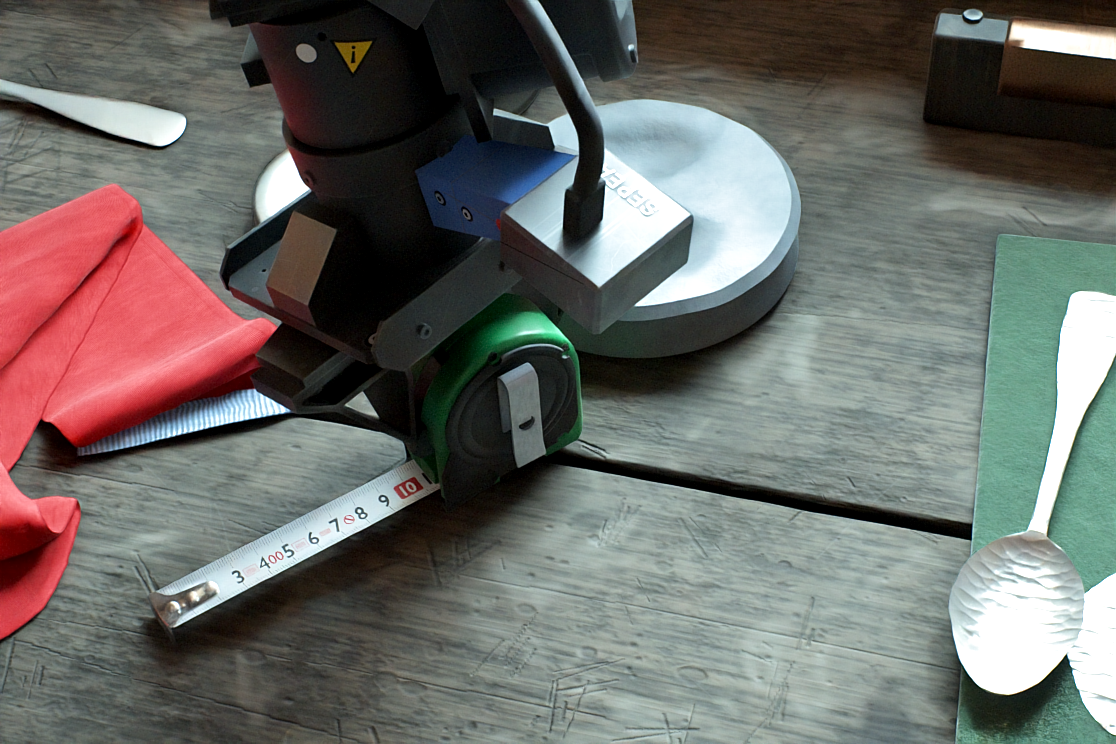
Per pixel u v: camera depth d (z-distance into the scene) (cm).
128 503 73.8
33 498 74.2
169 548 72.3
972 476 72.8
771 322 78.6
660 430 74.9
